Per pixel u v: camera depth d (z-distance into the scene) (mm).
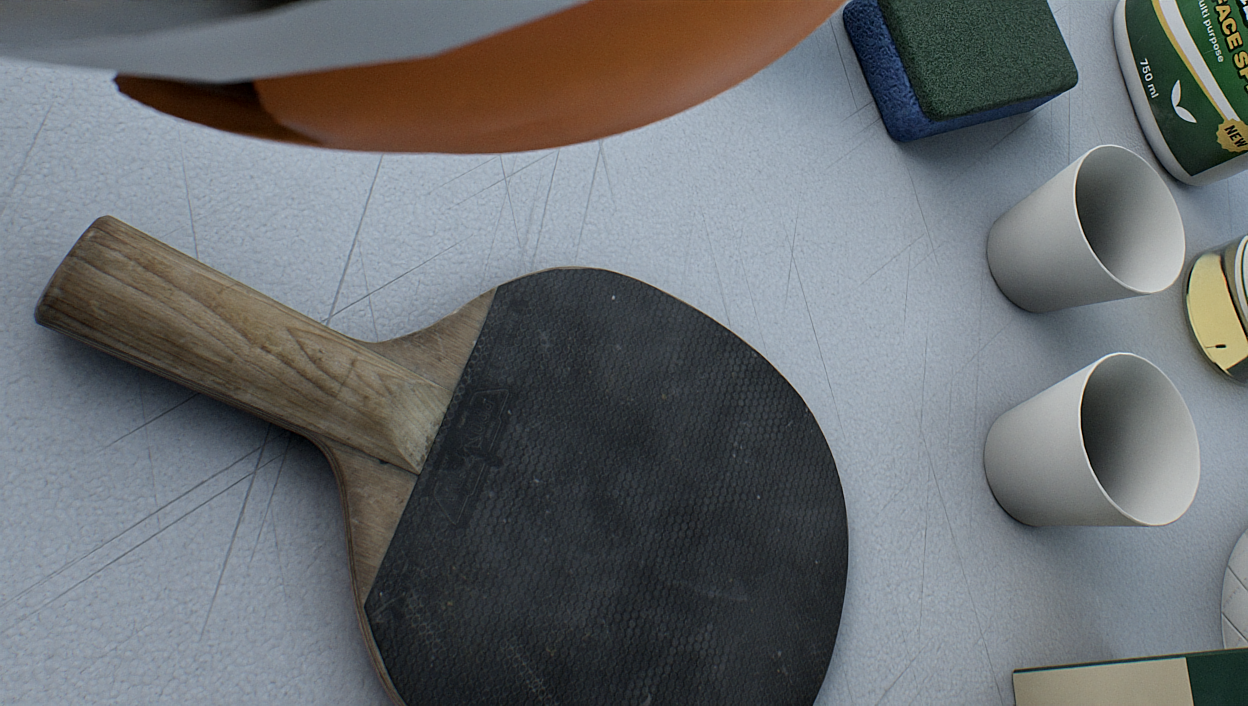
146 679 329
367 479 363
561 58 52
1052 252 517
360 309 396
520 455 392
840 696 436
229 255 380
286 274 387
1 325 341
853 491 471
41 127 365
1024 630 490
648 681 390
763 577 427
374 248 405
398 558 359
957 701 461
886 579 464
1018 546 504
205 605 343
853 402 486
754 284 481
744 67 72
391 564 357
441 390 382
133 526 340
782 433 453
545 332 412
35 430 336
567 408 407
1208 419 595
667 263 464
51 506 332
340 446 362
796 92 530
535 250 436
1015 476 491
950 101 532
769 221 497
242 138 395
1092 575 519
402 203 416
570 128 61
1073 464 462
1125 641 516
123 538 338
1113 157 540
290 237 392
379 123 54
